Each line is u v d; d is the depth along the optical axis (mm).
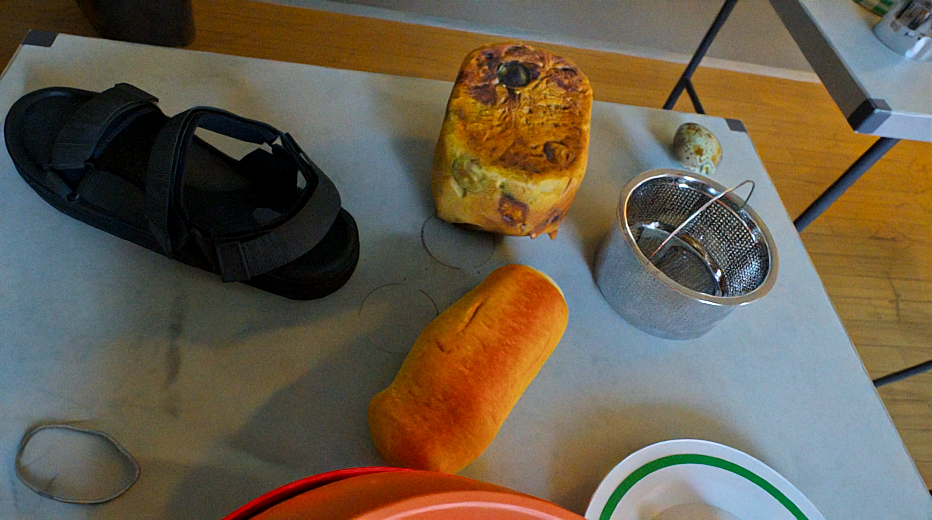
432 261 481
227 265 371
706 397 457
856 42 875
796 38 923
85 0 1498
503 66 489
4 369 365
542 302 411
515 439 406
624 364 460
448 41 1938
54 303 396
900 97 803
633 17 2283
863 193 1910
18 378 364
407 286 462
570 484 395
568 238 526
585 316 479
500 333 388
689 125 607
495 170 423
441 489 190
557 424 419
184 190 439
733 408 456
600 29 2179
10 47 1529
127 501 337
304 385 398
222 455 361
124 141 459
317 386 400
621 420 431
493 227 465
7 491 328
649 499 387
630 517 377
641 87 2009
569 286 494
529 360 390
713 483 401
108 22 1490
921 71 860
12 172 450
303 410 388
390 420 346
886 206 1894
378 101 582
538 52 508
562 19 2166
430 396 352
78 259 418
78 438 351
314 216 403
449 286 470
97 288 409
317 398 395
